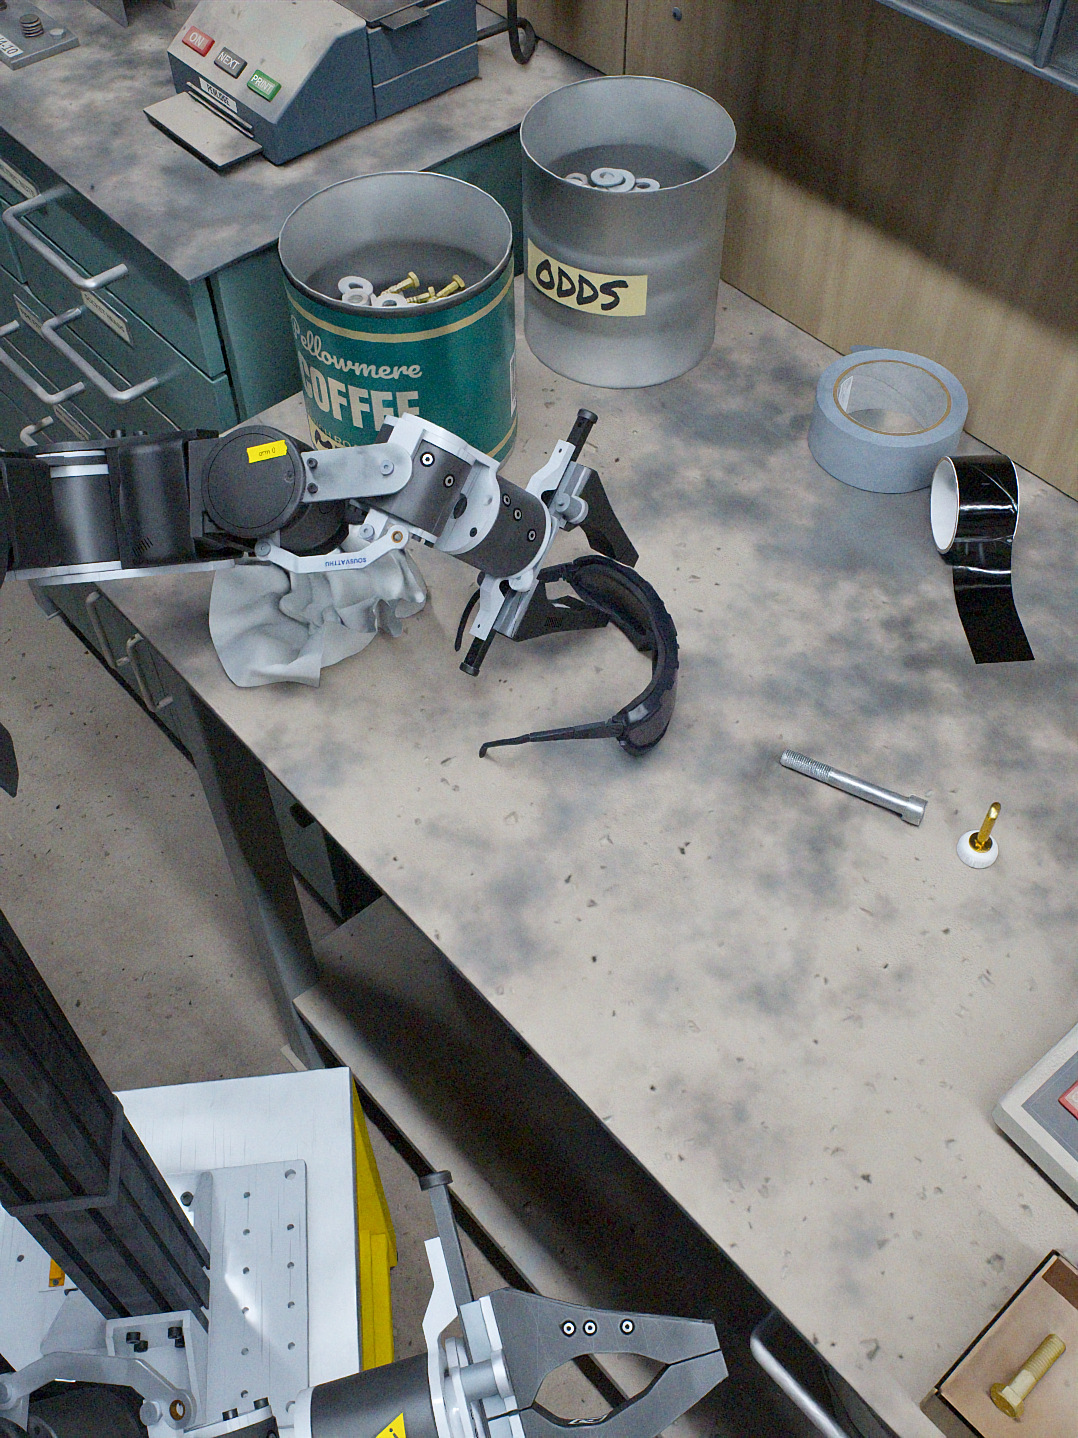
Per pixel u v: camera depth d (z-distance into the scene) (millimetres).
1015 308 991
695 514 1038
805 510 1040
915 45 939
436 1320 544
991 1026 791
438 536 814
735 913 836
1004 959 816
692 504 1045
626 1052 783
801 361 1144
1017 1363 681
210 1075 1732
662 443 1086
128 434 1367
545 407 1112
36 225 1243
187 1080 1728
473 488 841
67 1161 802
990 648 958
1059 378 994
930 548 1016
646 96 1093
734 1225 725
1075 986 806
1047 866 854
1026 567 1004
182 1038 1762
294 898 1443
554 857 860
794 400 1115
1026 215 943
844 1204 732
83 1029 1770
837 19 975
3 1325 1097
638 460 1074
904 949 821
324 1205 1161
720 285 1206
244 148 1097
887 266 1059
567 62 1198
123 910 1873
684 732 917
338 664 954
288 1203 1153
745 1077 774
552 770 900
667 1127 757
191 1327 1036
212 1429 522
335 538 862
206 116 1126
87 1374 536
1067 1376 677
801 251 1118
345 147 1121
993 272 988
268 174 1098
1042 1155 722
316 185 1089
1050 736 913
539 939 826
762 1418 1311
